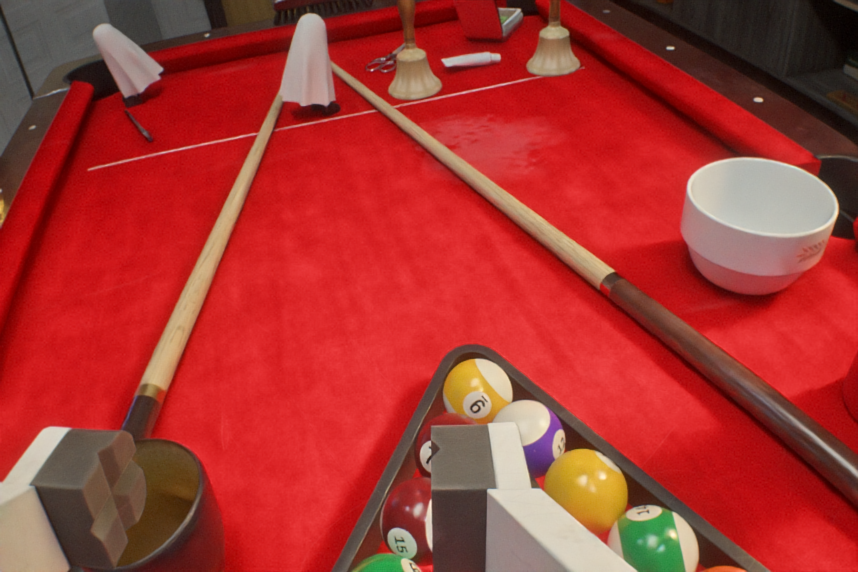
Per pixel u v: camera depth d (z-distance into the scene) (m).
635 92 0.870
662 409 0.452
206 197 0.746
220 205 0.729
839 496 0.382
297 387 0.498
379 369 0.505
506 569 0.088
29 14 1.854
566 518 0.082
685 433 0.434
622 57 0.881
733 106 0.730
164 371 0.500
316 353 0.526
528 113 0.849
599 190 0.685
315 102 0.867
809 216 0.529
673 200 0.657
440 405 0.455
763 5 2.199
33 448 0.095
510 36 1.090
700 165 0.706
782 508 0.382
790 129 0.679
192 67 1.100
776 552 0.360
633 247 0.601
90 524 0.090
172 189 0.768
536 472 0.393
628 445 0.431
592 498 0.354
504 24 1.067
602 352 0.499
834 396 0.445
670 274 0.566
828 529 0.366
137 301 0.602
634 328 0.517
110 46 0.927
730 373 0.444
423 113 0.879
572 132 0.795
